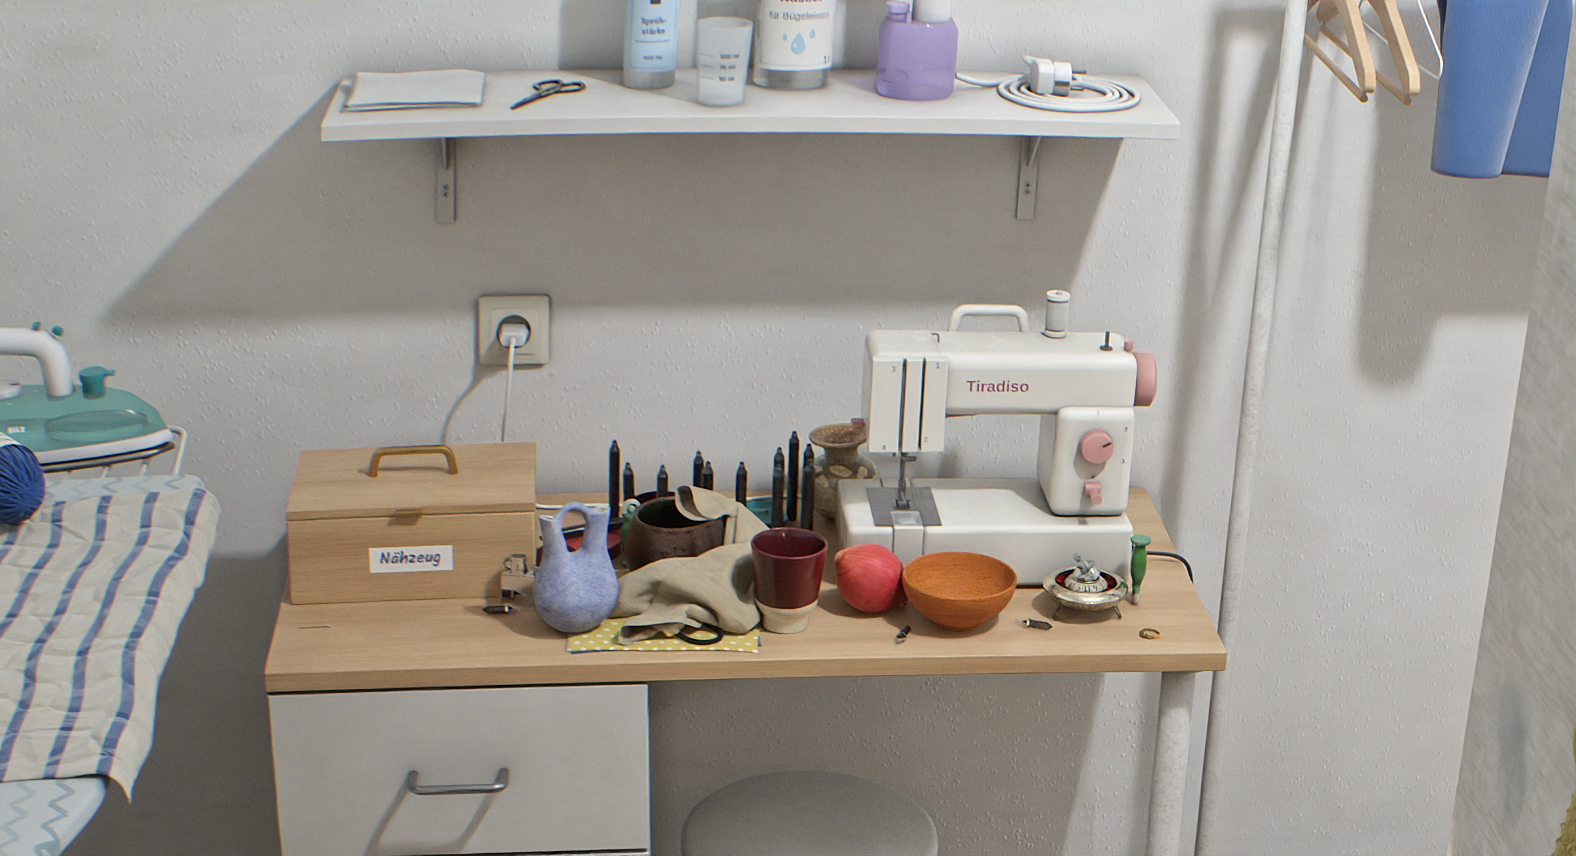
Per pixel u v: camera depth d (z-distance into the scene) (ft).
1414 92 8.205
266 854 9.845
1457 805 5.574
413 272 8.856
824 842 9.402
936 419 8.761
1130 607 9.069
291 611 8.354
